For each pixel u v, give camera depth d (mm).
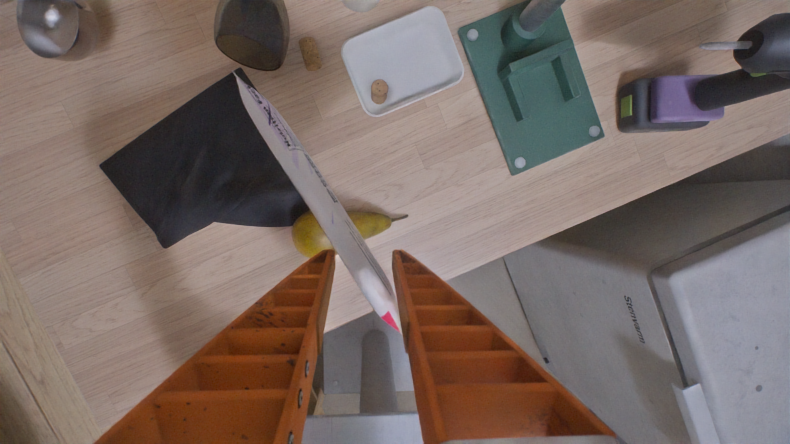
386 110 463
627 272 660
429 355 96
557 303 1035
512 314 1431
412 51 462
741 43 271
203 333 483
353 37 431
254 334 104
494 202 490
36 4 374
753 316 561
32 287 465
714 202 755
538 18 393
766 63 271
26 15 371
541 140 474
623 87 472
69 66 443
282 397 80
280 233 477
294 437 77
